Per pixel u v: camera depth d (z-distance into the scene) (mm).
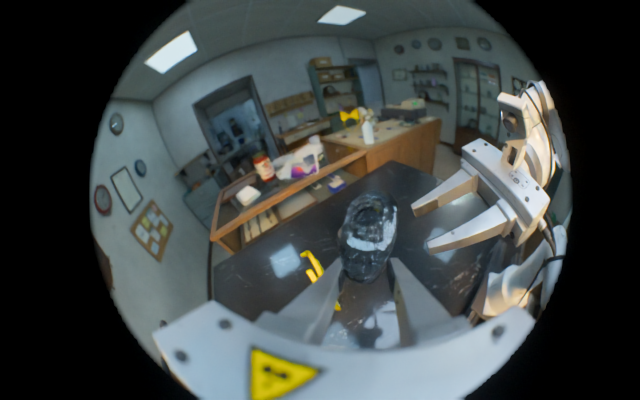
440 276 317
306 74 2099
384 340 234
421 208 146
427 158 1448
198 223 1718
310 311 60
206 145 1763
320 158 871
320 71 2172
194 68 972
